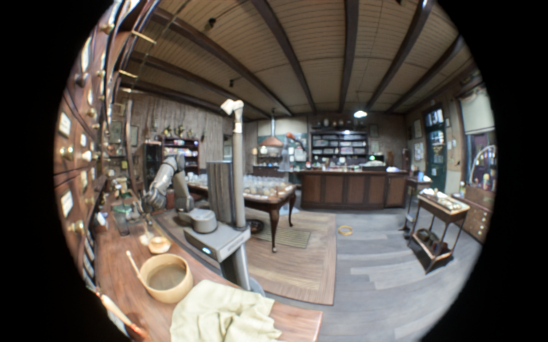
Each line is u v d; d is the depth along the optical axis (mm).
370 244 1442
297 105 4342
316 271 1180
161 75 1746
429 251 577
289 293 909
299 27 1236
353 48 1337
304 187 3284
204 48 1364
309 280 1059
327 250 1539
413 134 3021
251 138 6205
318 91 3228
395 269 808
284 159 3027
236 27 1194
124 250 214
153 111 2323
